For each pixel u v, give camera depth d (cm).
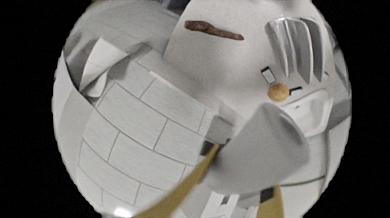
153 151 19.8
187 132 26.8
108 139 14.0
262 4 8.1
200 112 31.8
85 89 9.9
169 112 26.0
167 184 17.8
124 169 13.6
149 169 17.3
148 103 23.4
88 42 10.9
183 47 23.6
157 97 25.5
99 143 11.8
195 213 10.9
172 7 46.6
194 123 29.1
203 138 28.9
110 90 17.6
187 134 26.6
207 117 32.6
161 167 19.2
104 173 9.2
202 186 16.2
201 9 13.6
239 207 16.4
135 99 21.6
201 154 25.4
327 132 19.7
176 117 26.7
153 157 19.2
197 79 32.5
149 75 26.1
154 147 20.4
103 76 13.2
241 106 36.5
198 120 30.3
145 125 21.1
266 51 16.9
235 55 21.2
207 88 34.6
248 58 20.5
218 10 13.1
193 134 27.6
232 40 18.3
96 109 13.7
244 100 33.2
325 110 14.4
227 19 14.4
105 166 10.5
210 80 31.0
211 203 12.1
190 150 25.2
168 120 25.1
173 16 43.9
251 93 29.4
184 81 30.6
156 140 21.4
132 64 23.6
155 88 26.0
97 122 13.1
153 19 35.9
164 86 27.8
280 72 19.1
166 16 43.6
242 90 29.9
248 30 14.8
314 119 27.9
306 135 34.8
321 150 19.6
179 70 31.1
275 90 21.7
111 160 12.4
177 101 28.6
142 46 27.4
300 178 24.8
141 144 18.8
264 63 19.6
